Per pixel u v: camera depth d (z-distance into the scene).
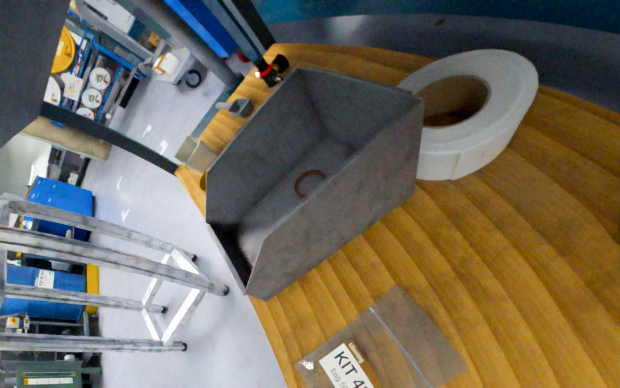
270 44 0.261
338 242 0.232
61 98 1.745
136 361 1.322
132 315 1.400
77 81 1.560
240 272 0.344
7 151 4.091
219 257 0.779
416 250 0.161
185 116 0.997
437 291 0.146
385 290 0.200
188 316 0.752
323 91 0.141
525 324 0.073
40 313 1.948
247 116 0.361
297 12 0.190
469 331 0.118
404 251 0.174
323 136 0.227
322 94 0.148
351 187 0.147
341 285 0.250
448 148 0.088
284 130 0.222
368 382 0.208
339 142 0.213
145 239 0.723
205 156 0.421
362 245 0.220
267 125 0.215
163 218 1.139
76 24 1.091
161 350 0.847
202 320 0.850
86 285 2.095
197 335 0.871
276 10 0.214
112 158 2.510
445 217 0.127
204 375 0.828
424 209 0.145
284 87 0.161
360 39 0.222
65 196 2.630
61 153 4.834
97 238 2.479
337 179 0.139
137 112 1.877
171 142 1.121
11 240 0.325
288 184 0.303
